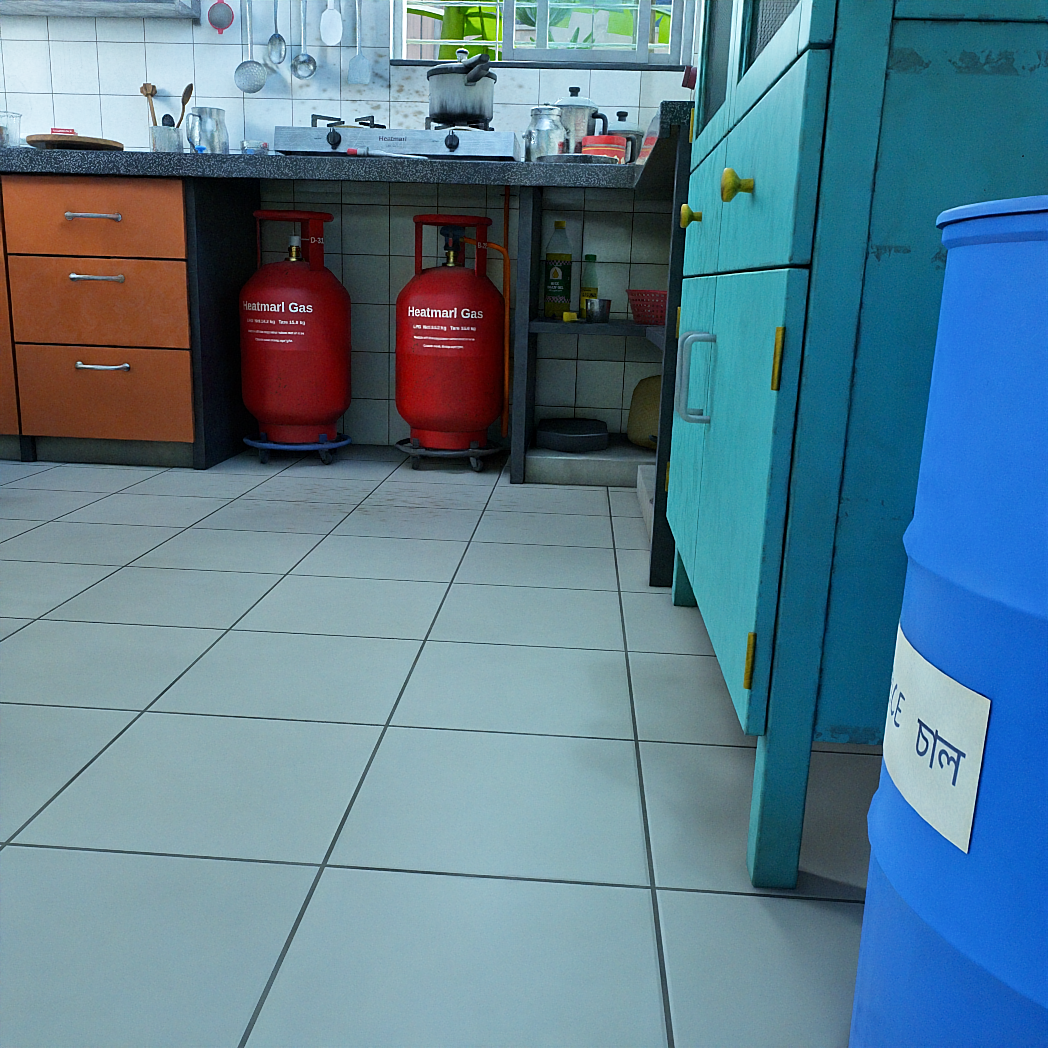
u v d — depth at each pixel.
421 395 2.757
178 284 2.610
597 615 1.634
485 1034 0.713
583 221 3.054
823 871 0.928
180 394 2.677
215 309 2.760
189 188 2.573
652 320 2.730
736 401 0.997
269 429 2.855
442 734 1.184
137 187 2.560
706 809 1.033
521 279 2.570
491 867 0.917
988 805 0.495
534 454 2.722
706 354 1.254
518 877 0.903
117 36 3.022
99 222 2.587
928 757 0.537
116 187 2.563
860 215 0.761
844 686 0.853
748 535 0.893
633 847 0.958
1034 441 0.458
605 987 0.764
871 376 0.792
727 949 0.813
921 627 0.550
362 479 2.688
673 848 0.958
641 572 1.891
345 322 2.834
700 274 1.379
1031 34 0.729
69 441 2.772
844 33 0.733
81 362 2.675
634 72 2.947
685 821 1.008
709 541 1.145
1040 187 0.752
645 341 3.125
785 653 0.846
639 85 2.954
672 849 0.956
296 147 2.611
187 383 2.669
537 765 1.115
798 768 0.869
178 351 2.651
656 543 1.784
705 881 0.906
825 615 0.836
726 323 1.092
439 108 2.670
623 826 0.994
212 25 2.952
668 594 1.760
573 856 0.939
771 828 0.884
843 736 0.864
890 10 0.728
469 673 1.372
